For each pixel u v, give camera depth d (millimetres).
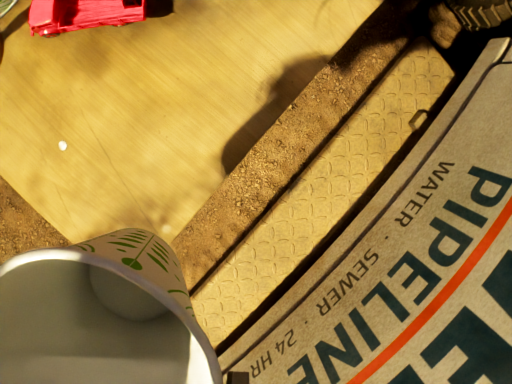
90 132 279
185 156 296
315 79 1104
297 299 617
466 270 351
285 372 474
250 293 771
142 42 272
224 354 665
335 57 1099
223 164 302
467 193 432
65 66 264
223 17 278
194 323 85
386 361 352
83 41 263
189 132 293
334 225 768
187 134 293
